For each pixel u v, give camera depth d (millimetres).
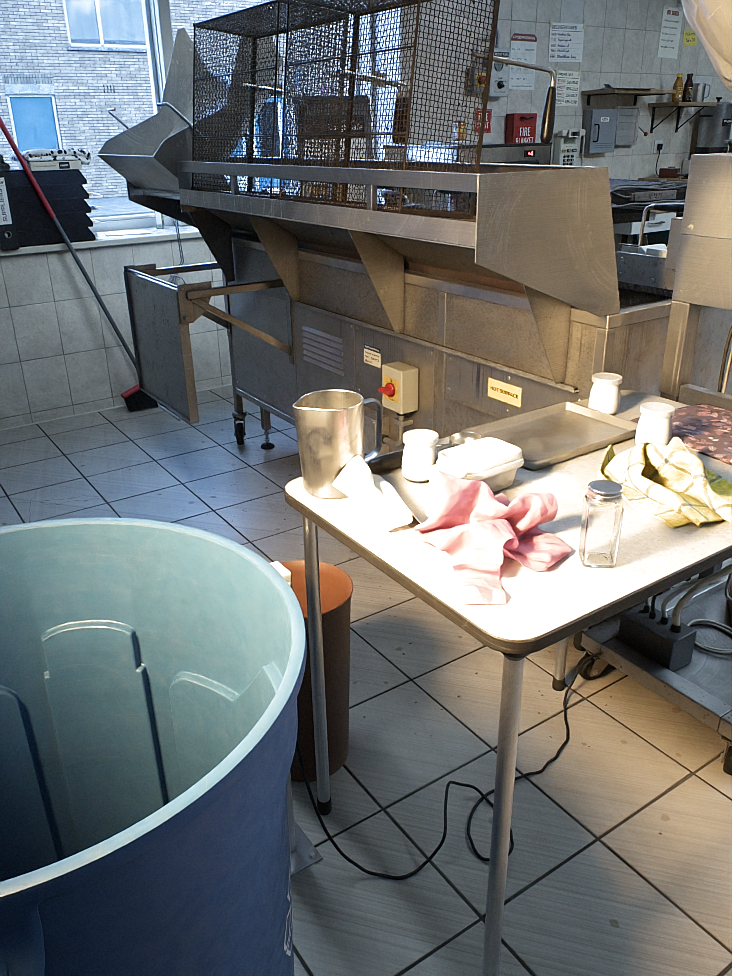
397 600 2326
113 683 1170
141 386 3178
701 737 1780
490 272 1944
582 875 1459
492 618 942
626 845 1517
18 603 1107
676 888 1428
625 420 1505
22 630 1123
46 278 3637
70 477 3214
